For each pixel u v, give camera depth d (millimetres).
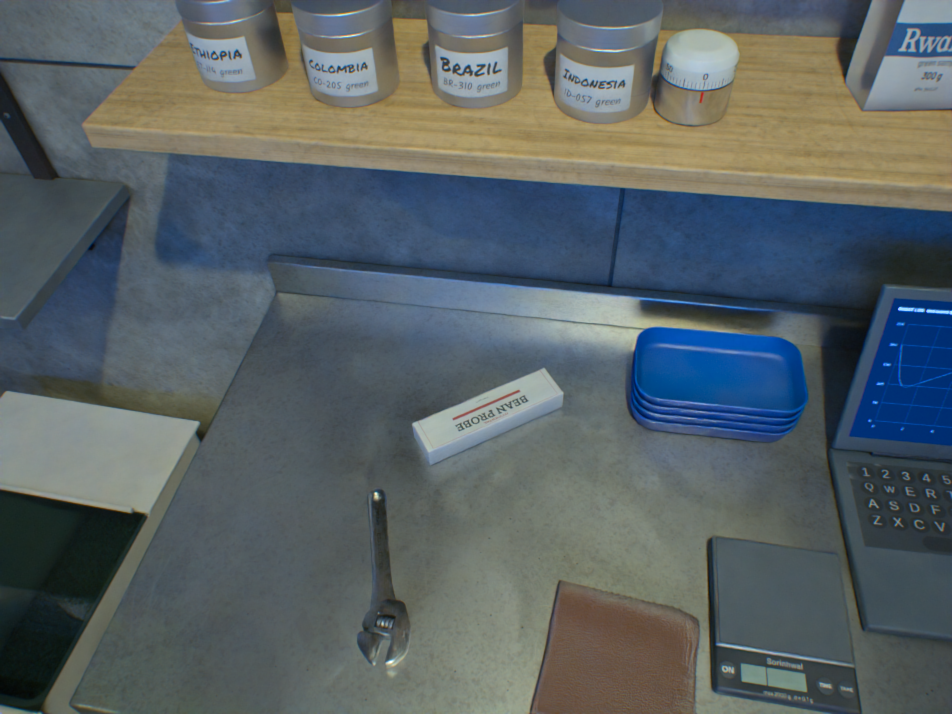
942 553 805
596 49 601
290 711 738
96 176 1054
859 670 744
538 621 788
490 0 625
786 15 735
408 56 742
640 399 902
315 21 625
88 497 1247
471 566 831
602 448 928
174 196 1057
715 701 730
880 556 805
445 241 1030
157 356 1357
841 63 702
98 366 1415
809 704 711
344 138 649
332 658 770
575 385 996
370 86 671
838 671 728
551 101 677
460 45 631
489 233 1006
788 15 735
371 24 634
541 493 889
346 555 845
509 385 961
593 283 1040
